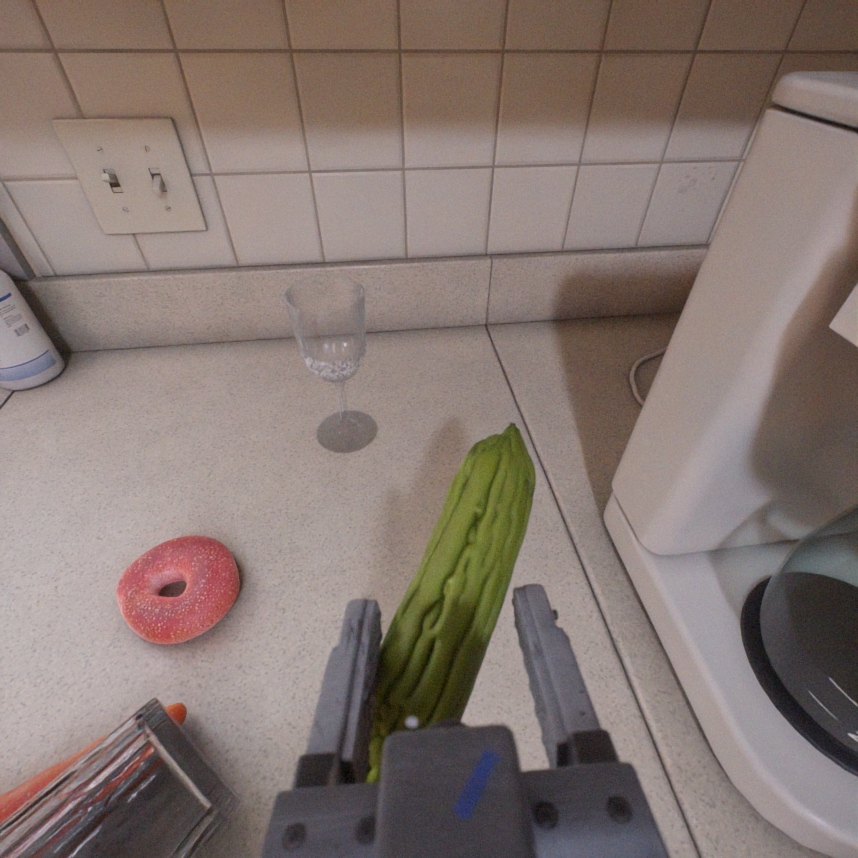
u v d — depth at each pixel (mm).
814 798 257
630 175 588
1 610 373
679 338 299
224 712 323
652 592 357
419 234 601
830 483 321
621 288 682
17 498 453
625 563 395
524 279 650
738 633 323
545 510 450
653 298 702
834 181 191
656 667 348
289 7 439
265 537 424
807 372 242
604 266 654
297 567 403
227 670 342
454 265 621
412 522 438
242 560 407
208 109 482
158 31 437
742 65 523
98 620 368
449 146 537
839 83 191
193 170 517
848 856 257
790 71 534
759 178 227
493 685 337
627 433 529
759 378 245
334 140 517
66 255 558
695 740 314
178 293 594
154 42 442
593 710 119
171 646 354
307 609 376
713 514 327
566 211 607
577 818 90
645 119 547
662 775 301
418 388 583
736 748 280
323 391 576
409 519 440
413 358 629
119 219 535
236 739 312
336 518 440
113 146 488
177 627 343
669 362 311
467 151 543
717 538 352
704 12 486
